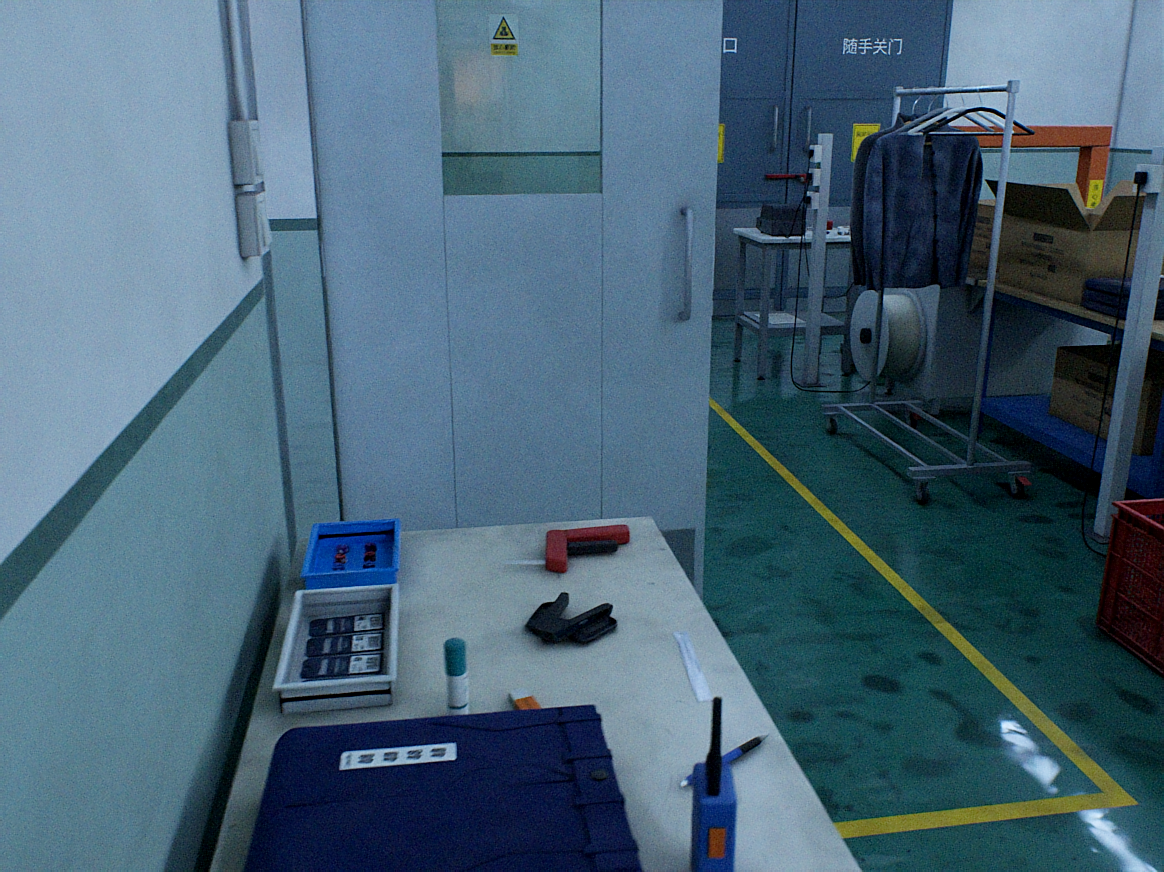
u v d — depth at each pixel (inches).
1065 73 299.69
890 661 113.11
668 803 41.59
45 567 26.71
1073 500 160.08
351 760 39.61
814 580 132.74
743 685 50.17
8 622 24.24
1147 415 154.03
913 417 193.06
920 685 108.37
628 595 59.55
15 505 24.98
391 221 105.08
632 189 108.06
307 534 112.54
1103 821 87.54
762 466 175.62
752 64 281.76
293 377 107.32
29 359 26.32
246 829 40.10
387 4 99.14
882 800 90.24
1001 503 158.88
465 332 109.64
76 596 28.91
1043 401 185.44
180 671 40.08
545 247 108.37
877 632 119.44
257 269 63.95
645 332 112.83
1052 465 175.99
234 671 50.62
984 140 195.93
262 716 47.62
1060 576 133.83
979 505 158.08
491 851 34.86
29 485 25.92
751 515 154.22
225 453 51.06
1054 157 306.65
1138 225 155.80
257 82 98.58
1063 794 91.01
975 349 197.54
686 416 116.47
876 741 98.71
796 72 284.02
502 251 107.77
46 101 28.46
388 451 112.09
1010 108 143.70
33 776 25.26
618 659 52.57
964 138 167.92
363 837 35.51
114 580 32.40
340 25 99.02
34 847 25.11
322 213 103.78
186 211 45.07
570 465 115.95
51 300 28.09
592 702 48.73
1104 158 200.88
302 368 107.20
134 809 33.31
